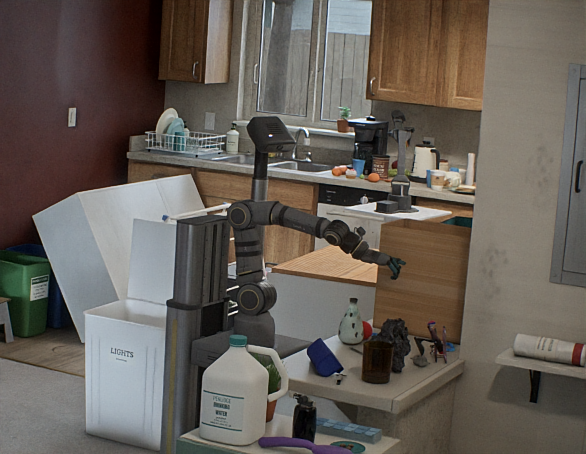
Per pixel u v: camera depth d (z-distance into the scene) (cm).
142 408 551.6
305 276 549.8
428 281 395.2
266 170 420.7
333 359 350.0
